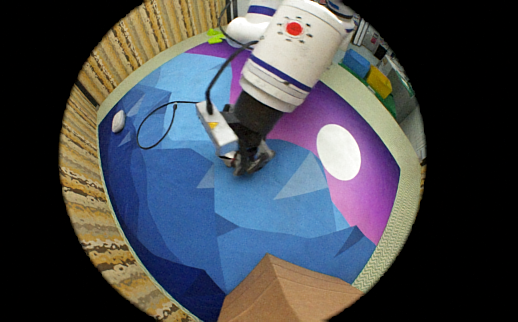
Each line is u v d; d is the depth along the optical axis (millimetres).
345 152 367
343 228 283
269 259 230
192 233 300
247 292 170
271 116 202
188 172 359
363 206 298
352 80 527
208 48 622
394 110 747
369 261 214
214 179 351
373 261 209
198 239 295
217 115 201
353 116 422
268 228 303
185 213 319
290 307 65
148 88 514
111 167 369
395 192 293
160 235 293
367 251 233
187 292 225
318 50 109
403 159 342
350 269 221
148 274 236
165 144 392
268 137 389
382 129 405
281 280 131
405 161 337
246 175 353
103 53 328
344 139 384
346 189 325
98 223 207
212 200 332
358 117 421
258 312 91
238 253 281
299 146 377
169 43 689
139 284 174
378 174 330
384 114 444
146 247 274
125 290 116
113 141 413
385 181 317
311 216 307
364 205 299
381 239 237
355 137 387
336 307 59
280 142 383
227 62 149
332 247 266
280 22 103
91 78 365
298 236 290
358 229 273
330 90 471
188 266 263
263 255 277
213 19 728
